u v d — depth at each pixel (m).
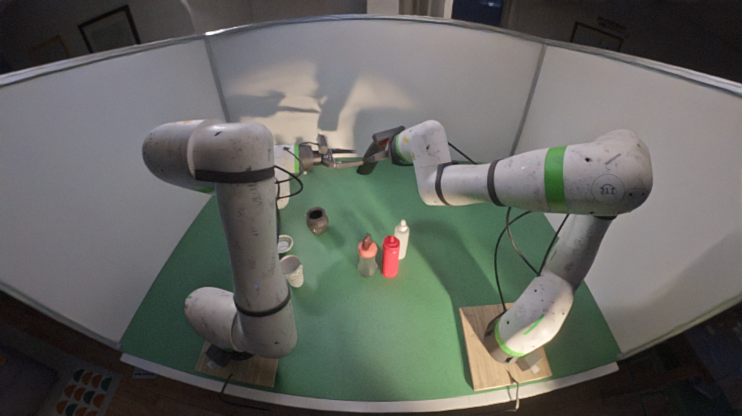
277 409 1.043
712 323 0.602
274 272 0.414
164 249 0.833
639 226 0.563
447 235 1.007
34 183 0.331
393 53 1.062
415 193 1.221
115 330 0.550
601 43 1.519
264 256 0.387
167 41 0.691
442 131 0.589
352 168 1.390
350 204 1.147
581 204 0.300
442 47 1.029
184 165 0.307
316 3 1.514
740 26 0.811
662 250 0.476
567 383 0.530
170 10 0.881
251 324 0.405
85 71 0.419
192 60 0.882
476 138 1.382
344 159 1.470
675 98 0.406
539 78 1.061
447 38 0.996
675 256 0.433
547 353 0.608
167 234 0.855
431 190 0.601
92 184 0.500
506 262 0.895
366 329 0.702
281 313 0.432
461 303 0.768
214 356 0.525
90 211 0.496
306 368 0.600
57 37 0.788
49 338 1.014
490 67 1.079
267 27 0.941
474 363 0.602
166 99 0.777
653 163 0.505
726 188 0.305
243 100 1.204
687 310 0.380
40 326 1.056
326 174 1.341
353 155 1.485
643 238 0.546
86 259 0.478
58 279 0.388
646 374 1.016
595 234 0.440
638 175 0.221
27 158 0.310
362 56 1.074
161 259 0.812
